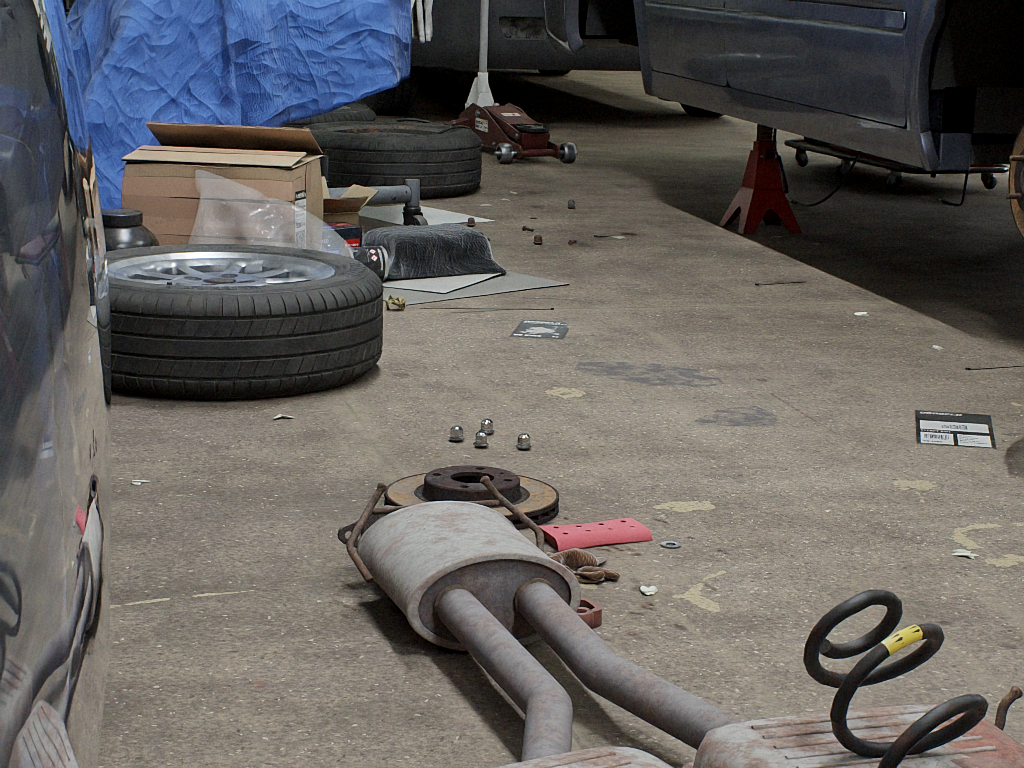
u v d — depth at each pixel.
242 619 2.498
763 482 3.202
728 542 2.876
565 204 6.498
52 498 1.748
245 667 2.335
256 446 3.338
